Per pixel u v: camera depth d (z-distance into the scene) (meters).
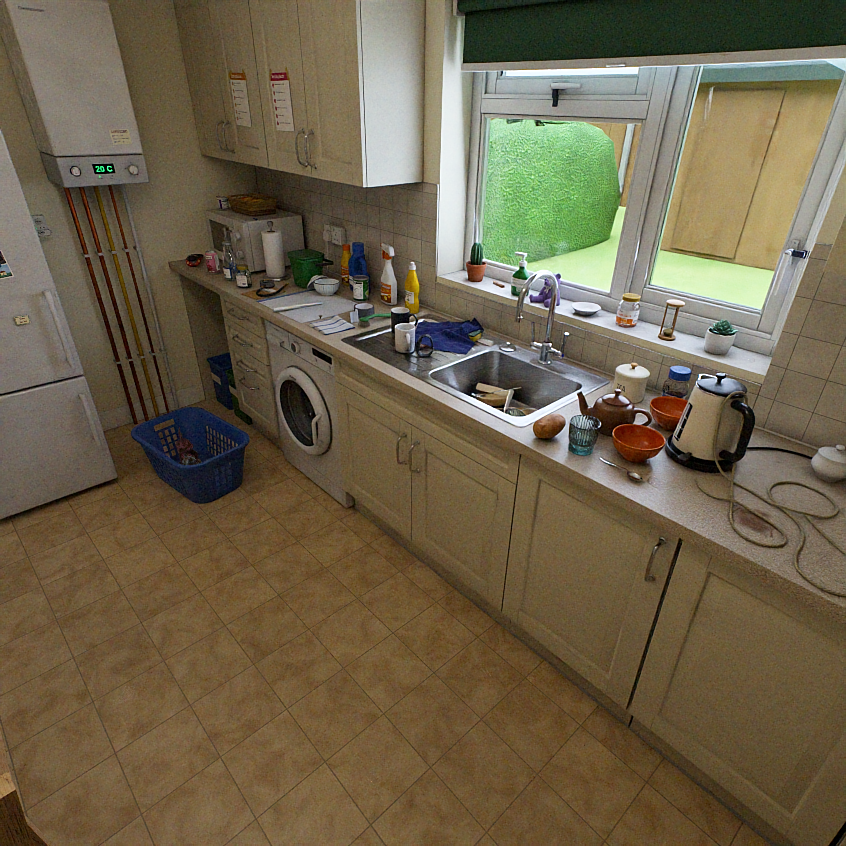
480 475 1.886
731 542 1.283
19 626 2.177
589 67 1.822
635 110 1.858
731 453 1.471
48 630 2.161
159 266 3.265
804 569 1.216
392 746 1.792
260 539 2.602
